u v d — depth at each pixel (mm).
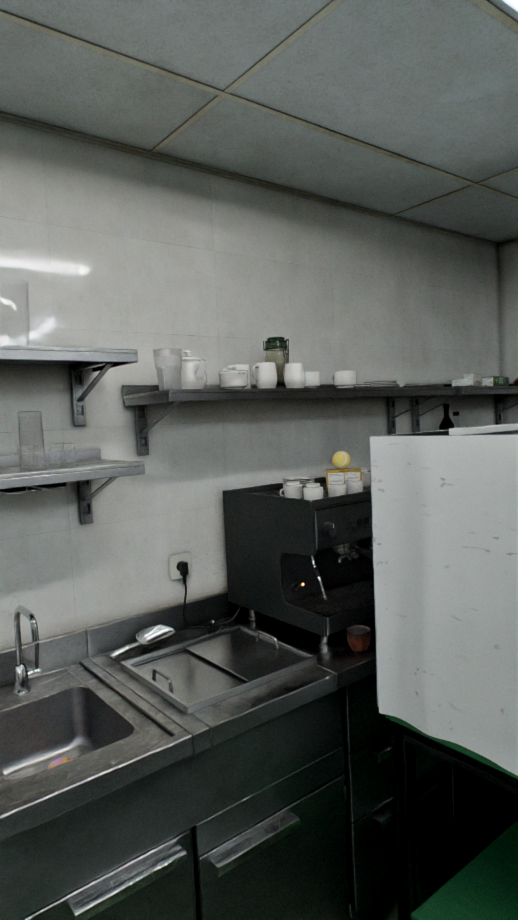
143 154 1973
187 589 2114
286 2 1301
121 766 1266
